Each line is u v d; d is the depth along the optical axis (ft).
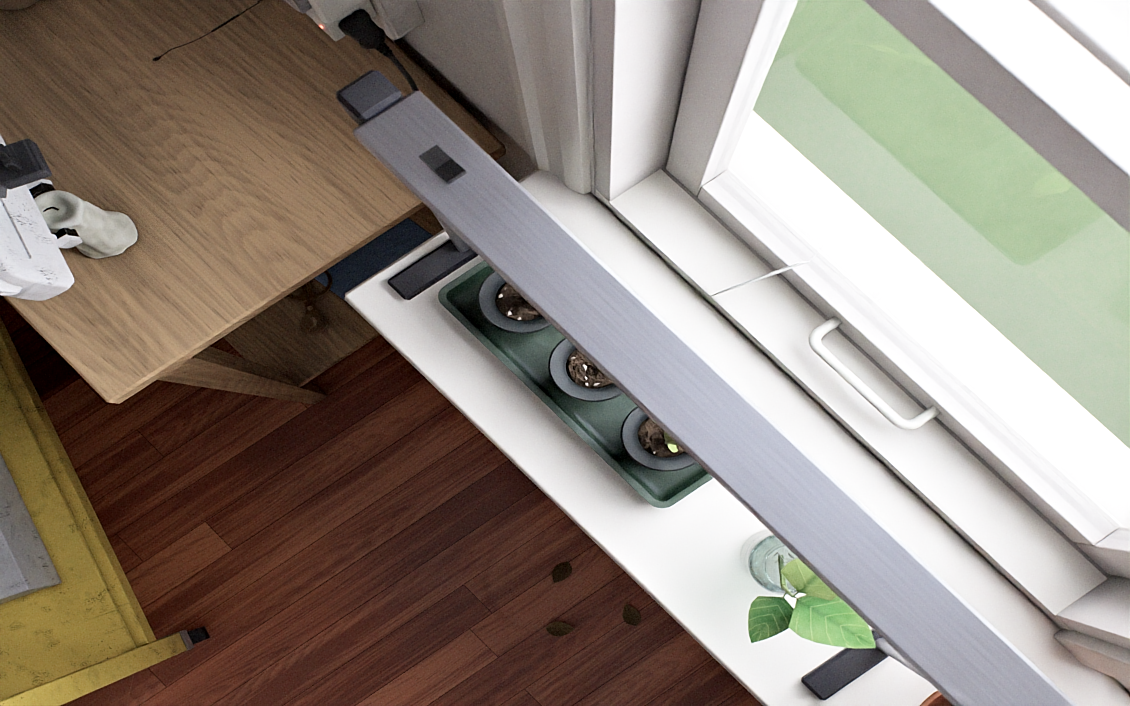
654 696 6.117
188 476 6.313
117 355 3.745
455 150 2.044
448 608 6.196
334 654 6.176
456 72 3.661
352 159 3.815
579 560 6.216
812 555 1.941
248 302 3.759
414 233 5.784
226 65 3.865
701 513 3.385
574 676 6.138
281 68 3.860
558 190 3.519
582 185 3.403
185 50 3.874
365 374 6.368
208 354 4.422
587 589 6.195
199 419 6.353
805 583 2.783
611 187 3.275
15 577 5.219
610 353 1.992
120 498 6.305
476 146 2.046
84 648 5.498
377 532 6.255
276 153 3.822
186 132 3.837
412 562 6.231
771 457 1.964
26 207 3.271
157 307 3.763
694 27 2.373
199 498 6.297
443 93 3.838
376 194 3.798
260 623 6.204
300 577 6.232
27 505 5.590
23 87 3.868
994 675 1.911
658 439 3.234
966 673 1.912
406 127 2.051
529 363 3.439
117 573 5.607
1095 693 3.299
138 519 6.288
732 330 3.453
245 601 6.221
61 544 5.563
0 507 5.350
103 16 3.895
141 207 3.807
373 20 3.343
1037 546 3.289
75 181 3.823
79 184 3.821
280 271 3.771
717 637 3.339
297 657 6.178
